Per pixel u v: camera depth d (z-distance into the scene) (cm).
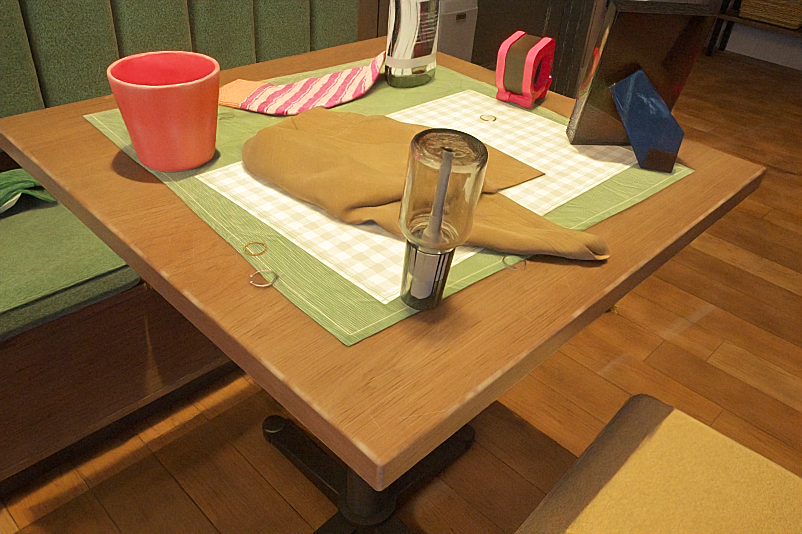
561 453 136.0
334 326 48.9
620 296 58.6
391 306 51.3
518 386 151.3
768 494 74.6
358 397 43.3
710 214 68.9
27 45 117.2
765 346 169.6
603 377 155.8
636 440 79.9
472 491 126.9
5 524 114.1
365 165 66.2
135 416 133.1
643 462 77.2
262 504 121.2
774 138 290.4
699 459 78.1
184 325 126.4
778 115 315.6
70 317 104.1
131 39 129.8
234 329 48.0
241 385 145.4
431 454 127.6
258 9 148.3
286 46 156.9
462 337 49.1
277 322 49.0
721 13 379.0
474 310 51.9
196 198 62.9
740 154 272.6
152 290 117.1
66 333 108.3
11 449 110.6
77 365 112.7
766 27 365.1
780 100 334.4
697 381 156.9
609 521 70.3
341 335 48.1
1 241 104.8
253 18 148.6
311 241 58.0
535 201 67.0
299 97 84.1
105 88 130.1
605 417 145.2
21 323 96.3
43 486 120.9
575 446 137.8
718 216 71.8
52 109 78.0
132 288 110.3
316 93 85.6
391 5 85.9
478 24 252.0
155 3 129.7
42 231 108.0
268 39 152.6
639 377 156.6
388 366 46.0
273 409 140.3
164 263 54.1
